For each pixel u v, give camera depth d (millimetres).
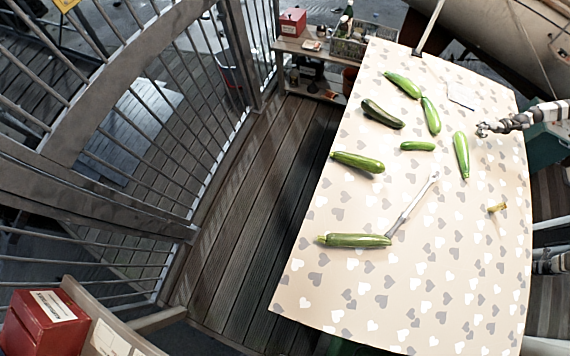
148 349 369
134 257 1299
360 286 545
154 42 654
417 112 783
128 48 566
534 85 1603
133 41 572
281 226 1398
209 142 1682
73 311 361
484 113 790
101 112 560
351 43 1179
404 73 875
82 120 503
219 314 1169
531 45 1157
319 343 1068
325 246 592
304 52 1341
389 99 809
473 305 499
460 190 649
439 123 703
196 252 1327
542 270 558
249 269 1287
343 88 1684
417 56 924
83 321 356
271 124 1729
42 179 407
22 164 364
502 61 1658
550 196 1413
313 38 1411
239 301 1205
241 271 1282
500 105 814
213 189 1509
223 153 1501
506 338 442
